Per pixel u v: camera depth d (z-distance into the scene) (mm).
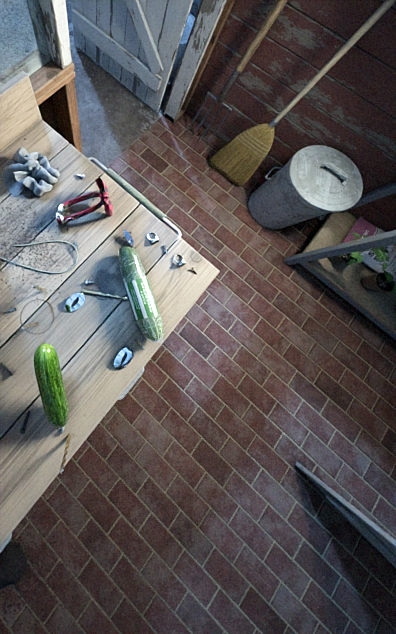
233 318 1403
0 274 535
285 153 1466
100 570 1097
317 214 1245
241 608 1080
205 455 1224
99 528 1137
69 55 610
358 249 1083
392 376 1352
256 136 1312
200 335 1373
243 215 1571
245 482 1202
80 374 489
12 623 1045
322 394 1317
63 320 515
